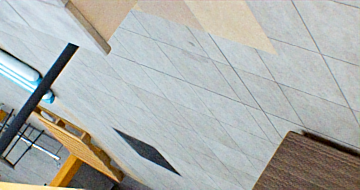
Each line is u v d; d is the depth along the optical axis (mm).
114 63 5653
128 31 4840
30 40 6600
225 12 3727
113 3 3613
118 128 7542
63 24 3602
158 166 7984
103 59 5737
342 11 3040
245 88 4468
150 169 8394
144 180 9238
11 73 7779
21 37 6705
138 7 4371
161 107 5924
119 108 6786
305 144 4392
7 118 10610
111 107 6940
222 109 5064
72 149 9711
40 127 10619
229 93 4710
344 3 2977
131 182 9970
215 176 6839
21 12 3868
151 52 4926
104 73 6066
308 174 4281
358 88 3556
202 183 7419
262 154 5400
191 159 6824
